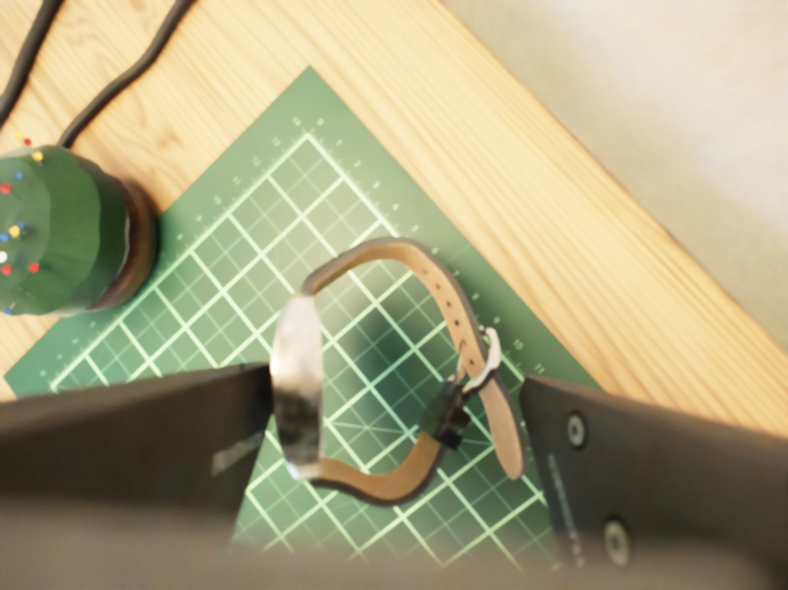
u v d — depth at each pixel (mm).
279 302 177
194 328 184
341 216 172
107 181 162
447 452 165
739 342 149
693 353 152
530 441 109
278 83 180
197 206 184
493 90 164
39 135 202
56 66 200
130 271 174
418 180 169
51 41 201
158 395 58
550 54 195
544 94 226
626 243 156
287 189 176
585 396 80
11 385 202
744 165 149
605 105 189
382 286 169
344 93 175
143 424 55
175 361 186
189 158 188
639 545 61
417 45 169
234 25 184
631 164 206
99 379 193
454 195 167
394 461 168
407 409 167
